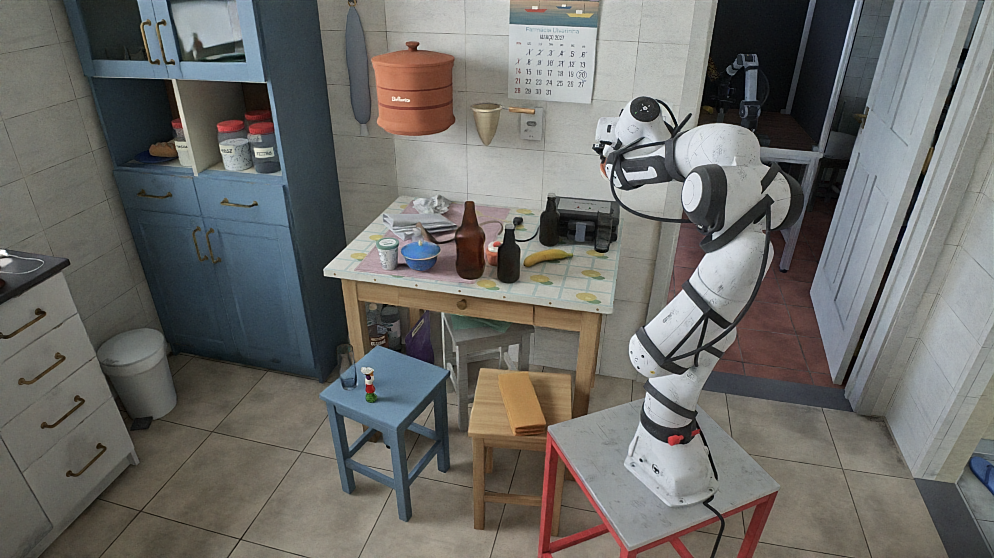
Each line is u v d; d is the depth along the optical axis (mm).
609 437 1414
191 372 2572
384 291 1863
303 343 2402
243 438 2227
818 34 3345
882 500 1979
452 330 2099
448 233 2057
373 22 2080
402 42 2091
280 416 2338
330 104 2275
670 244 2209
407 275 1790
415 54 1872
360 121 2242
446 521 1914
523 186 2251
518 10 1938
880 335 2226
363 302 1949
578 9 1893
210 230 2218
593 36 1922
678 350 1109
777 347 2781
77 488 1816
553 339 2563
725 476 1306
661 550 1821
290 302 2313
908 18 2285
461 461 2145
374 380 1850
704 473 1245
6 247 1873
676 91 1951
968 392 1853
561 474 1721
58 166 2025
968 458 1972
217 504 1952
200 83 2089
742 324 2954
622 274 2331
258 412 2356
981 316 1790
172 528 1861
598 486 1282
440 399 1919
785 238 3412
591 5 1877
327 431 2270
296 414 2350
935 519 1899
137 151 2307
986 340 1755
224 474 2068
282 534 1856
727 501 1245
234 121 2136
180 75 1933
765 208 967
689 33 1855
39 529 1688
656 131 1321
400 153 2306
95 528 1847
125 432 1996
